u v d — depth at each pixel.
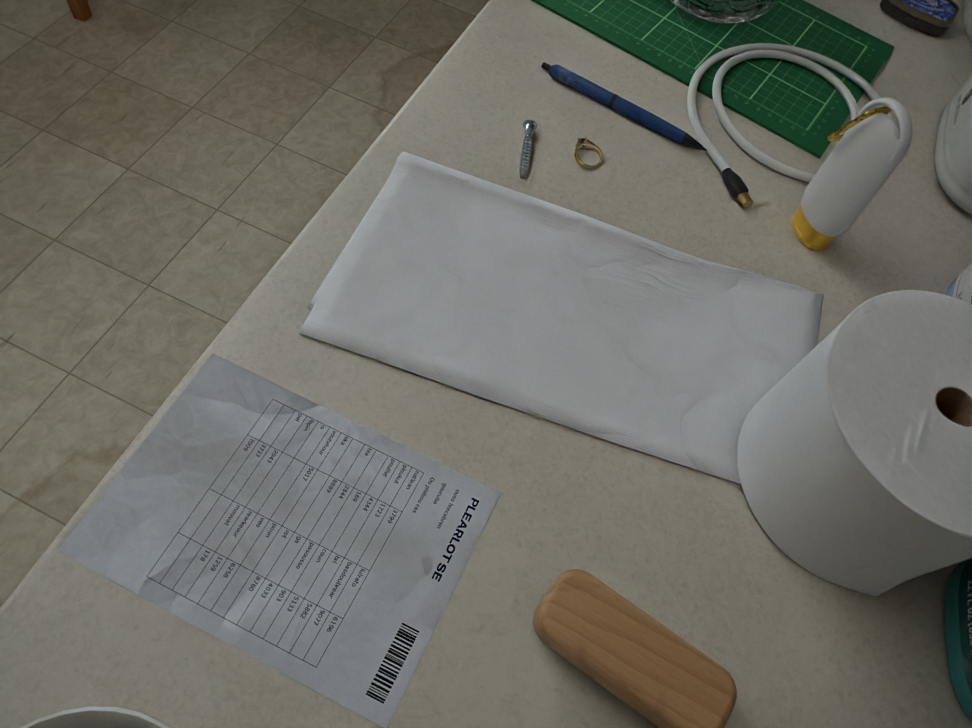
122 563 0.356
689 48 0.607
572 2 0.619
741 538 0.402
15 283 1.449
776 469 0.379
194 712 0.329
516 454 0.411
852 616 0.387
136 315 1.446
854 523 0.343
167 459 0.385
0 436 1.294
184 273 1.508
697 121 0.557
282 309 0.439
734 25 0.631
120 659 0.336
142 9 1.891
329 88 1.826
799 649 0.375
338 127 1.764
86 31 1.827
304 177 1.673
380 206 0.485
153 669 0.335
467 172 0.512
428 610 0.363
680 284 0.482
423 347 0.435
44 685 0.327
